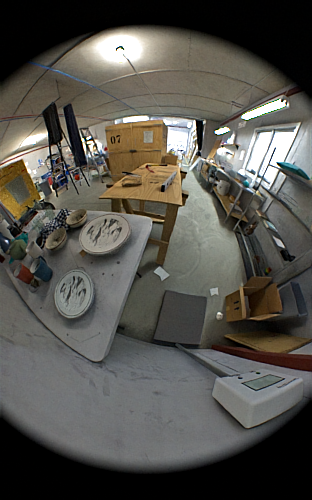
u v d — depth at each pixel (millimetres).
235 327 743
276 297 507
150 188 781
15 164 1360
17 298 240
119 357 311
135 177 782
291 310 325
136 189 770
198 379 188
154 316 917
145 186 808
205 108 1385
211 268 1214
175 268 1228
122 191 754
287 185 537
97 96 912
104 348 233
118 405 69
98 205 2082
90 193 2555
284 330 381
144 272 1201
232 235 1582
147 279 1152
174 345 702
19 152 1777
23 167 1727
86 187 2944
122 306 341
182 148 11858
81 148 1990
